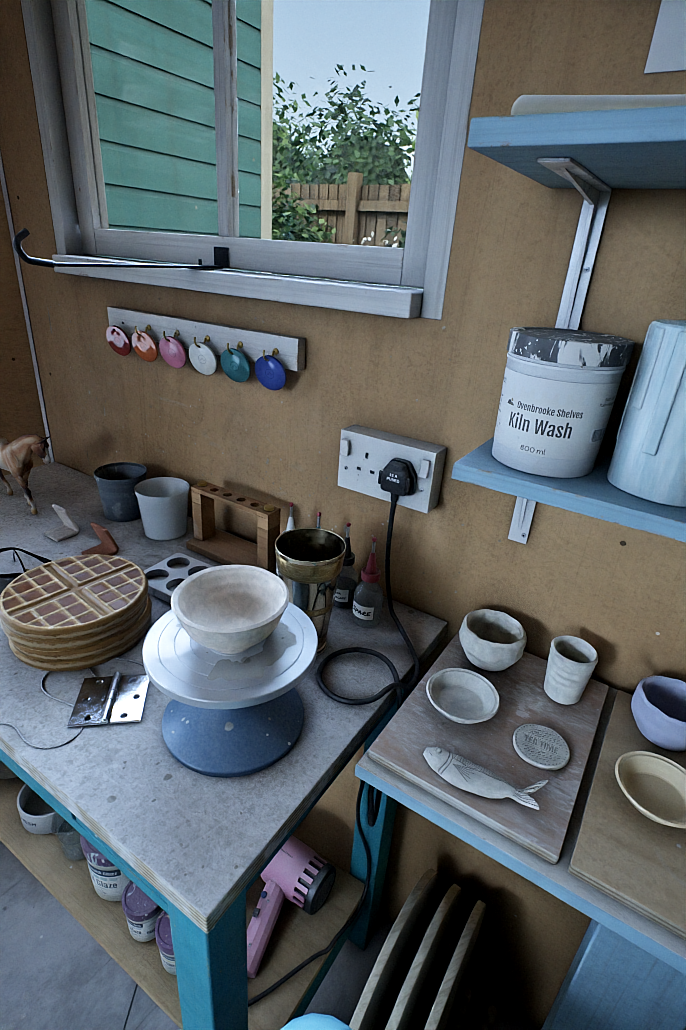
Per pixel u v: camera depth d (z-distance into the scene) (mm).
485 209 610
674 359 457
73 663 673
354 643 760
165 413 1024
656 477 493
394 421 762
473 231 624
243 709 595
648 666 681
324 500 881
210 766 555
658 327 470
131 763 564
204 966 533
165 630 581
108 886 956
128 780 547
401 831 1052
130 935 933
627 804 544
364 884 1032
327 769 574
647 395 485
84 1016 1000
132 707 627
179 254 916
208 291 830
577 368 495
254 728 585
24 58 919
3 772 1130
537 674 709
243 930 571
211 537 977
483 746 598
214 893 457
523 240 599
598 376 499
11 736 585
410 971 775
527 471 550
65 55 908
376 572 771
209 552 932
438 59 613
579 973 519
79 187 993
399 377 736
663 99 373
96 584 720
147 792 536
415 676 705
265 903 948
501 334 645
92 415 1155
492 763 579
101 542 948
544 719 639
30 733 590
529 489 531
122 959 901
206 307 881
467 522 752
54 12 890
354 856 1026
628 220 542
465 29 564
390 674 708
